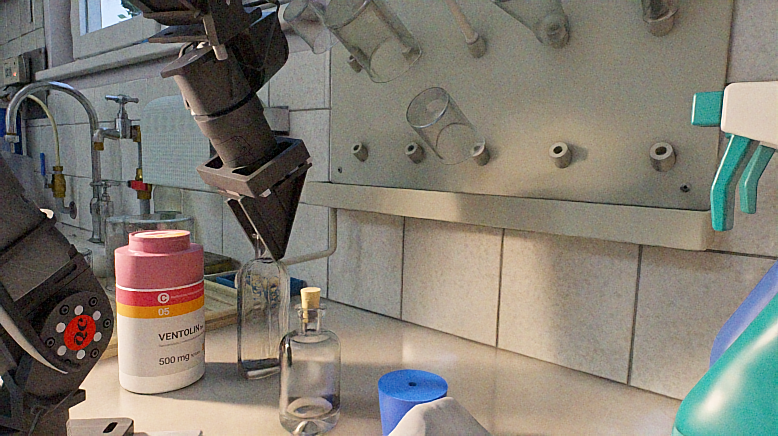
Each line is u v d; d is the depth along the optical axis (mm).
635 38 479
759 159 331
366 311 750
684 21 453
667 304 491
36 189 1704
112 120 1276
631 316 513
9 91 1797
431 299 674
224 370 531
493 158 584
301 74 807
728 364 232
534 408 468
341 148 742
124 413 438
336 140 747
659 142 473
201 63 412
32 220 271
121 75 1242
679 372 489
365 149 706
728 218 238
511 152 569
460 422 358
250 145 459
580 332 548
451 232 646
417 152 641
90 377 506
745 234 447
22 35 1685
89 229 1428
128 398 465
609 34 494
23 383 263
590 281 537
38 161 1669
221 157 471
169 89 1080
